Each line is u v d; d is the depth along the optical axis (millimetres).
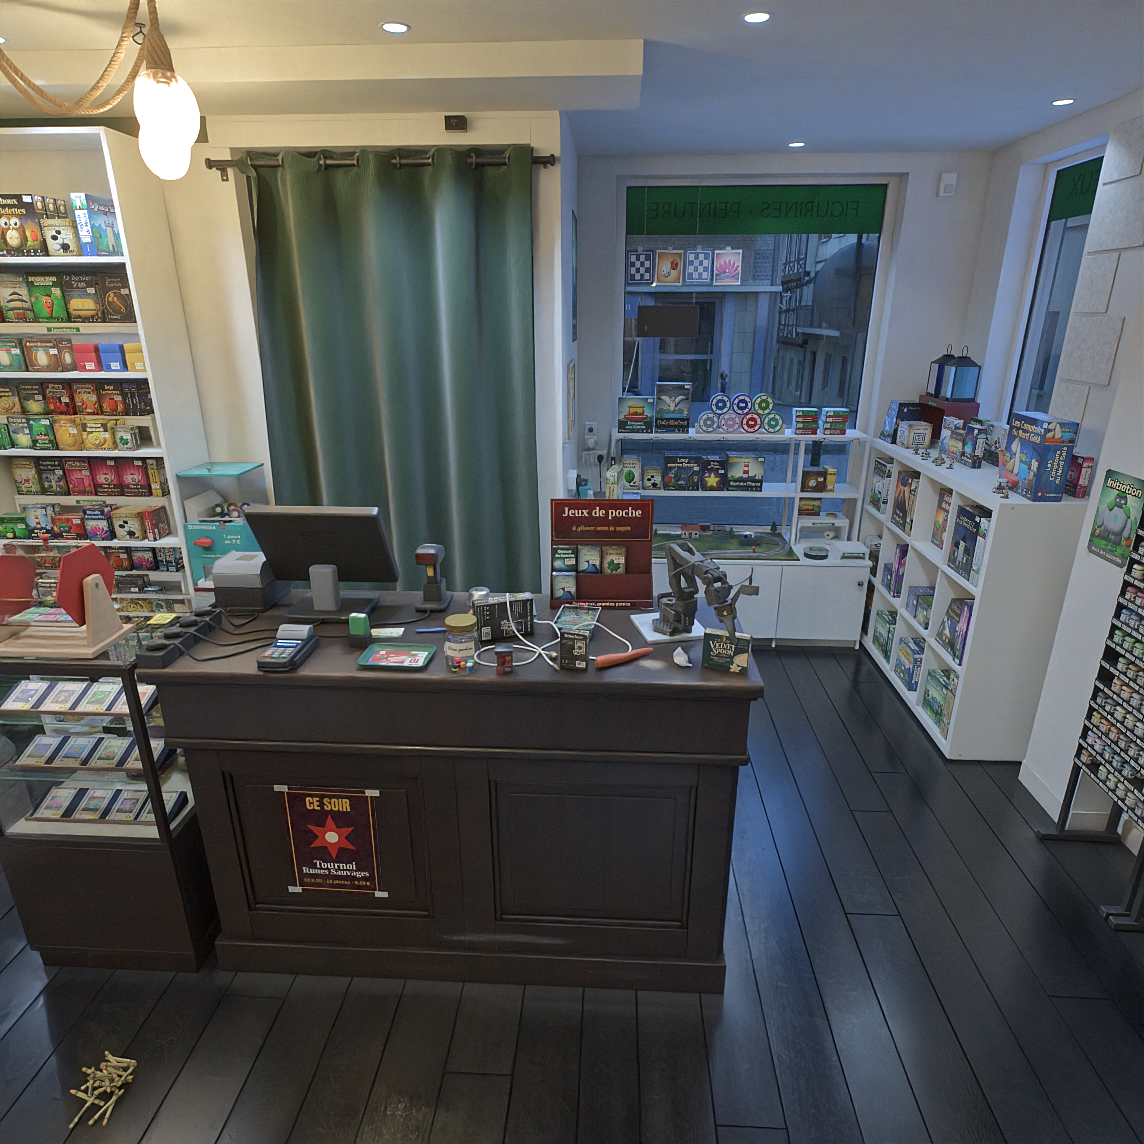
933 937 2231
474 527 2971
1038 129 3202
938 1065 1853
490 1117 1734
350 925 2051
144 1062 1862
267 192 2681
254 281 2846
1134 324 2372
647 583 2114
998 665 2931
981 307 3730
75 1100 1772
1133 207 2633
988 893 2400
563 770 1836
